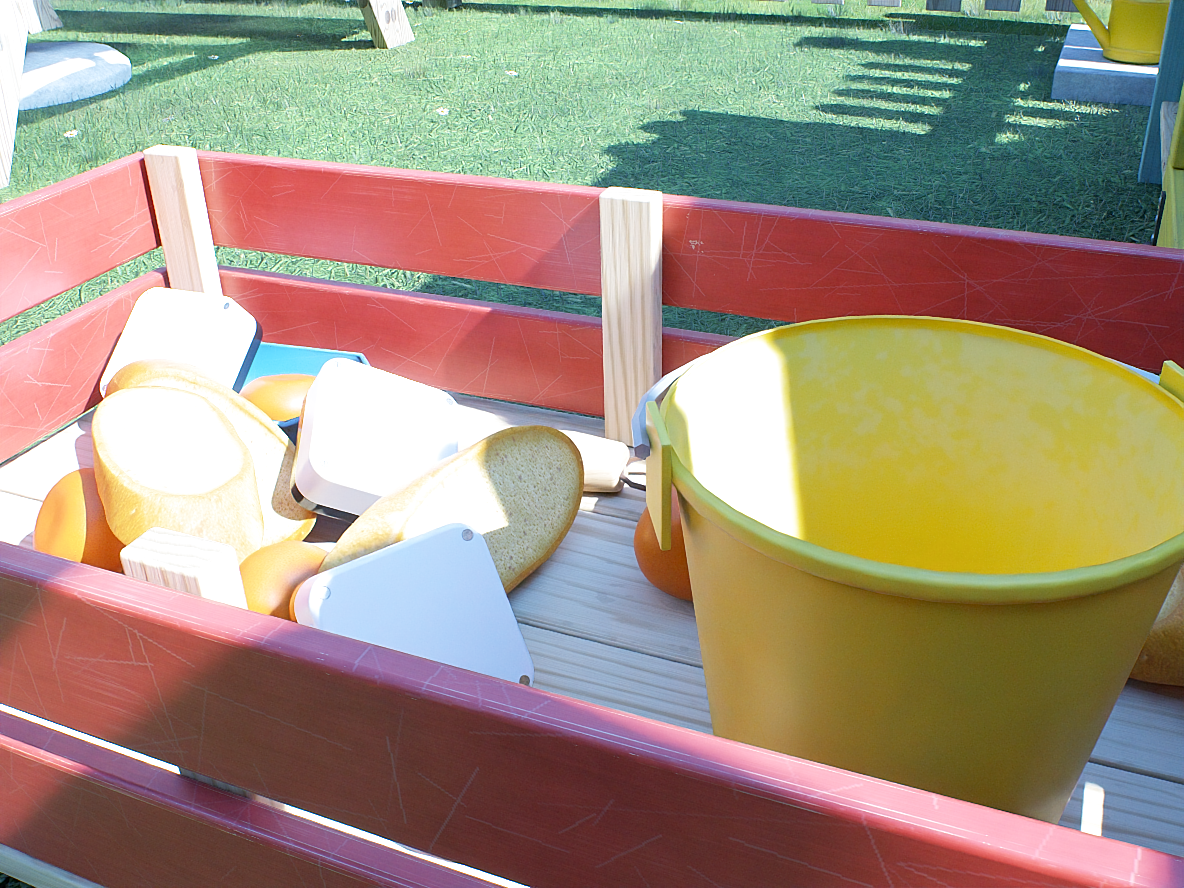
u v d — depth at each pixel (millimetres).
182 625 280
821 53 2271
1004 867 213
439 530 419
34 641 310
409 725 262
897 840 220
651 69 2174
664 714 436
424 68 2244
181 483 468
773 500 407
